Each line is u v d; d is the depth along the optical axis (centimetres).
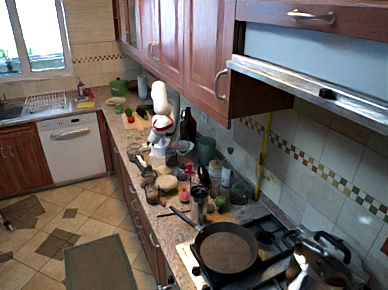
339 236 94.8
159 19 138.2
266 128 118.5
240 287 94.2
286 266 101.8
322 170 97.2
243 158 148.5
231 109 92.7
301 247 83.8
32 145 247.5
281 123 113.9
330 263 77.1
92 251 211.2
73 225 236.6
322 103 52.1
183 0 106.4
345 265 74.6
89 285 184.0
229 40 82.4
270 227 120.9
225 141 163.8
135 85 295.7
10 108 257.7
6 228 229.3
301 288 80.2
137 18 177.0
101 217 247.1
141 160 163.4
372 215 80.6
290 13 52.5
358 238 87.0
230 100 90.7
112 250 213.0
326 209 98.7
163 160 173.1
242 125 142.9
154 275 177.9
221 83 92.6
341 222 92.9
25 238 220.2
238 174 154.4
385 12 39.1
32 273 190.4
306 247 83.4
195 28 102.1
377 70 46.1
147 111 242.8
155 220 125.7
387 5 38.7
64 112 246.1
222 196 130.3
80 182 294.6
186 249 110.0
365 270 86.0
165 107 142.2
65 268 195.7
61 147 259.9
